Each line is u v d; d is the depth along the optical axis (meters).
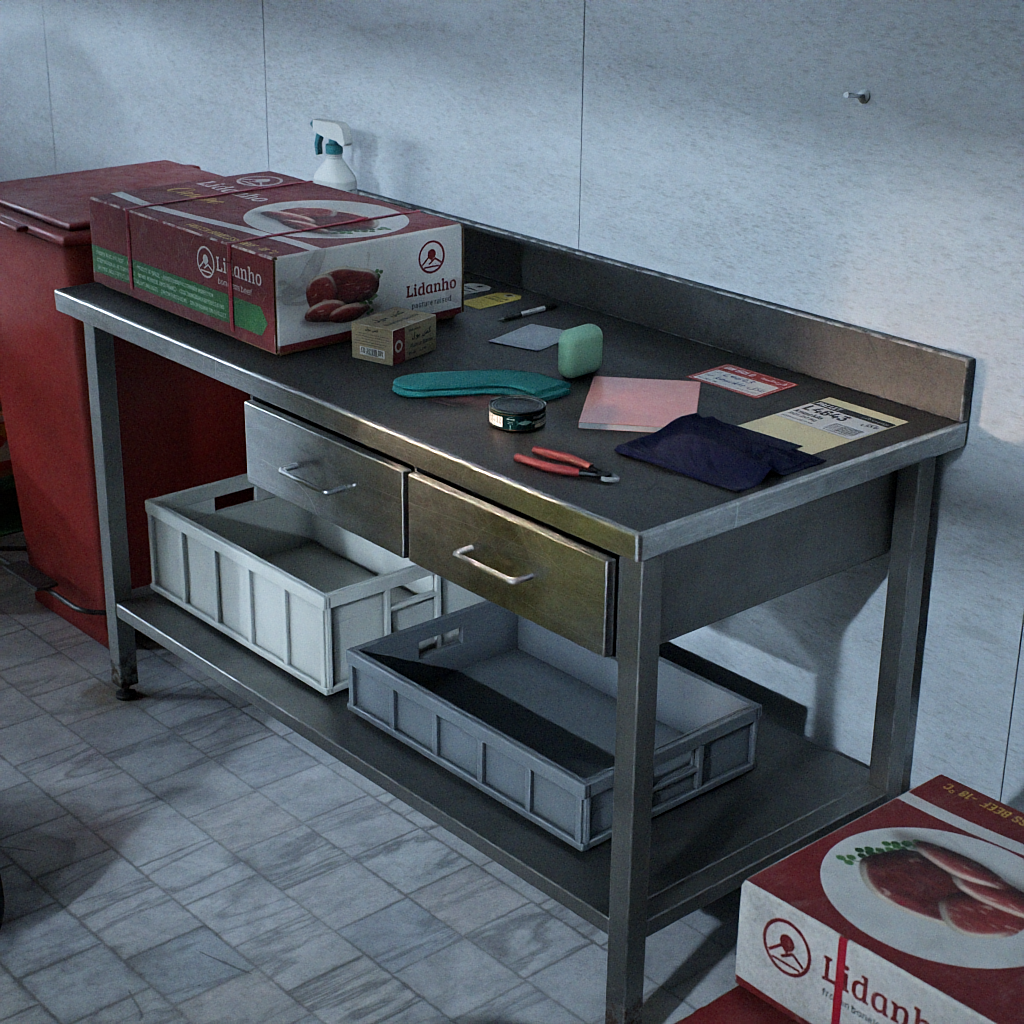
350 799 3.305
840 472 2.532
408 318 2.976
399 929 2.931
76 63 4.518
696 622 2.536
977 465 2.729
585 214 3.249
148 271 3.205
